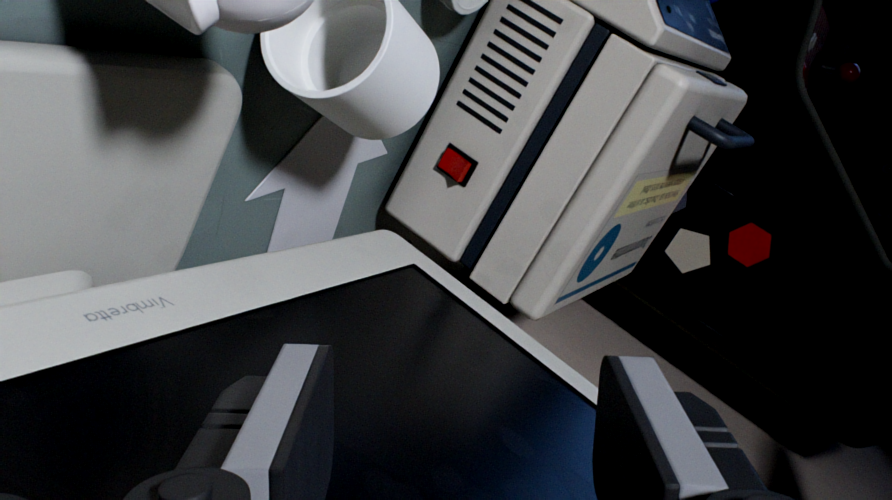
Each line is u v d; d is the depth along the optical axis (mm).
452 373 389
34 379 266
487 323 451
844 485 1047
